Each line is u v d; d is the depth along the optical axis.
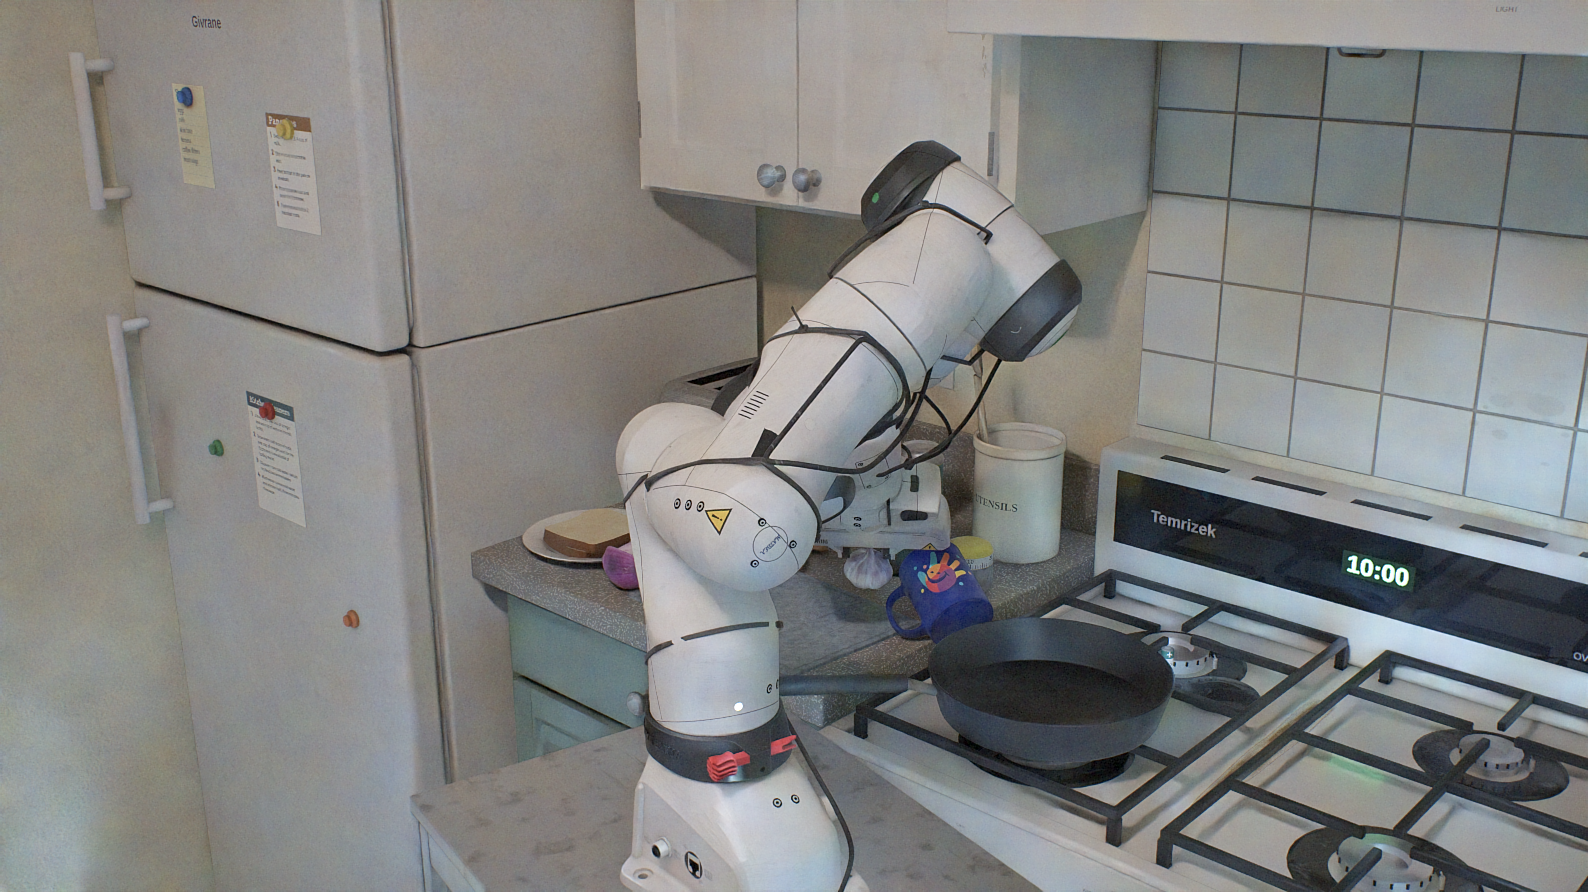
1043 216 1.807
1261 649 1.878
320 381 2.071
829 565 2.038
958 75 1.748
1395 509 1.769
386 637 2.108
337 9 1.841
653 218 2.255
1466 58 1.671
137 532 2.512
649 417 1.280
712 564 1.138
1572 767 1.603
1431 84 1.702
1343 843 1.436
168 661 2.600
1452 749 1.638
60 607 2.442
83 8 2.283
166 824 2.660
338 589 2.170
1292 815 1.517
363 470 2.047
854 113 1.870
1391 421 1.821
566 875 1.307
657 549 1.257
